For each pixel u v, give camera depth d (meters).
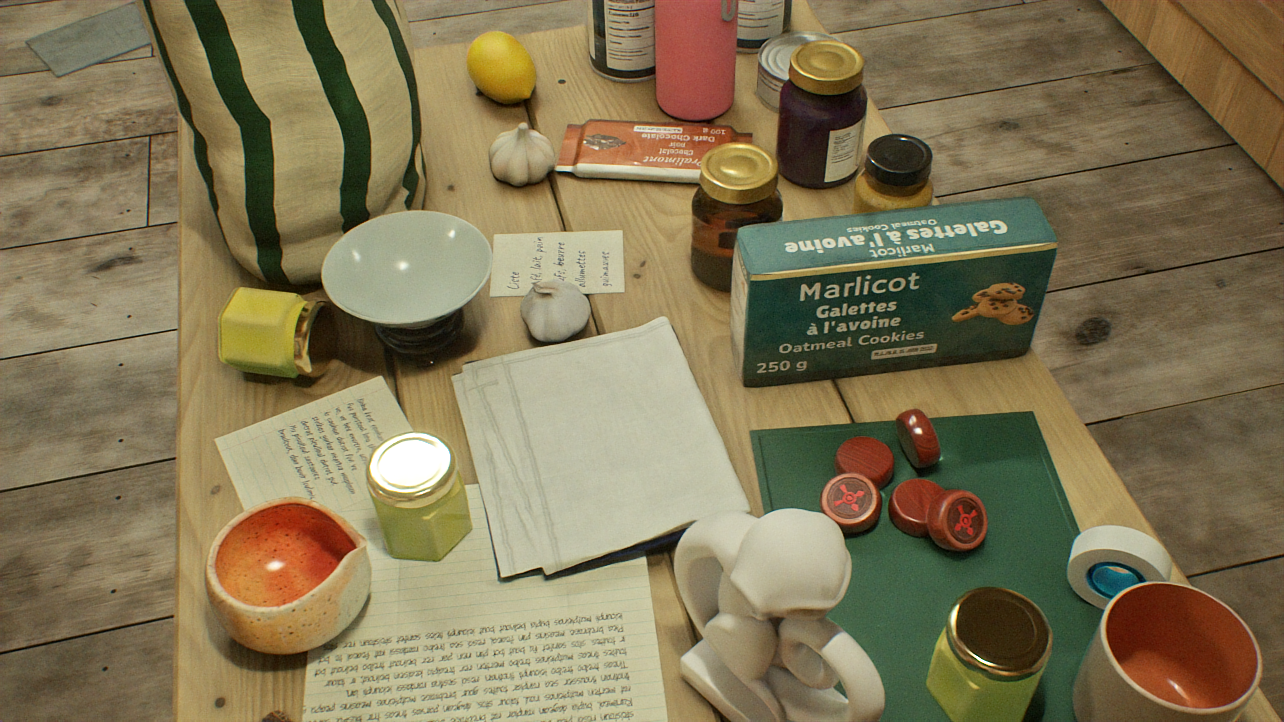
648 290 0.986
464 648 0.767
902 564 0.804
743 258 0.846
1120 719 0.676
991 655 0.683
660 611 0.784
